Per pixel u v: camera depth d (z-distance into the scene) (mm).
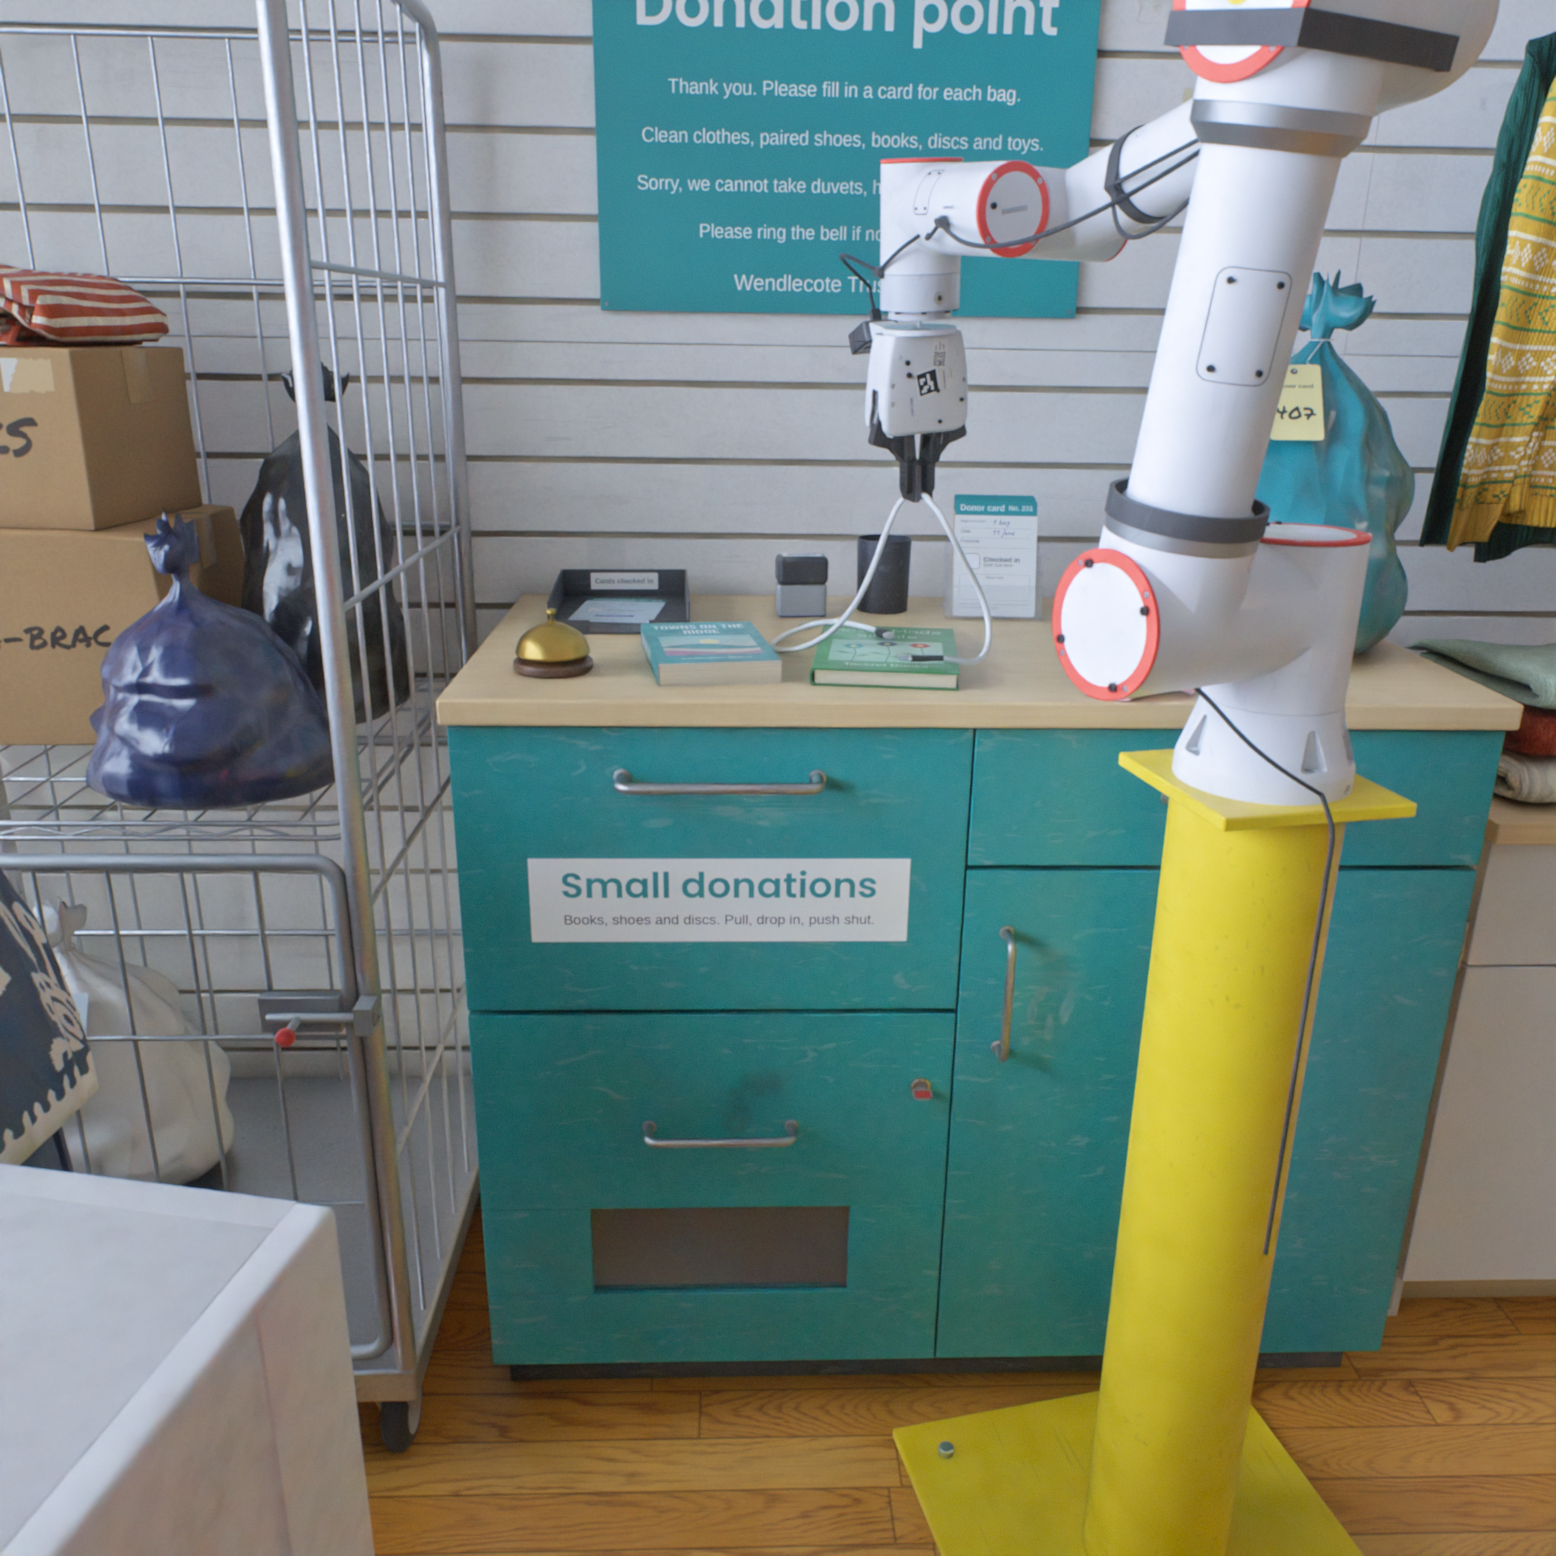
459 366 1690
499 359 1722
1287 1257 1570
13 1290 722
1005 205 1160
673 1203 1512
